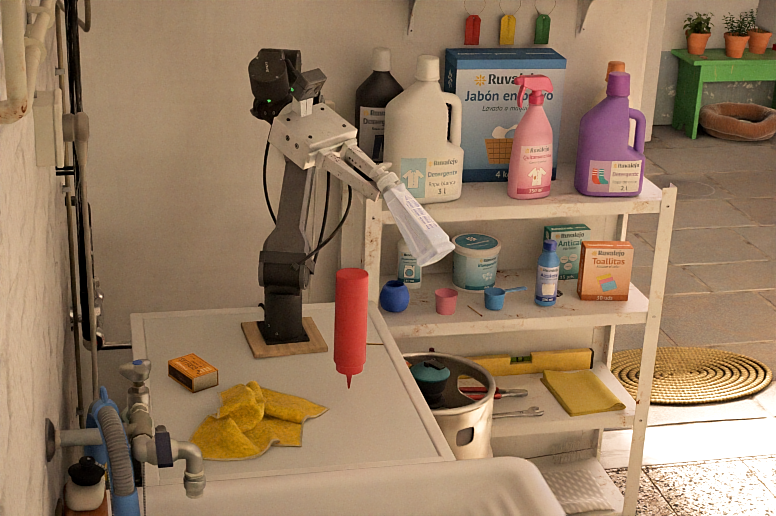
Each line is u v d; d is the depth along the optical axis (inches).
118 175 115.87
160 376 82.96
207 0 111.78
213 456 73.63
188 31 112.41
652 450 144.33
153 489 67.72
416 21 116.67
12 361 42.95
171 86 113.89
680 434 148.03
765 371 163.96
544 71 115.48
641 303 121.23
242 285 122.53
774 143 265.50
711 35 270.55
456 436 108.30
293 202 88.30
